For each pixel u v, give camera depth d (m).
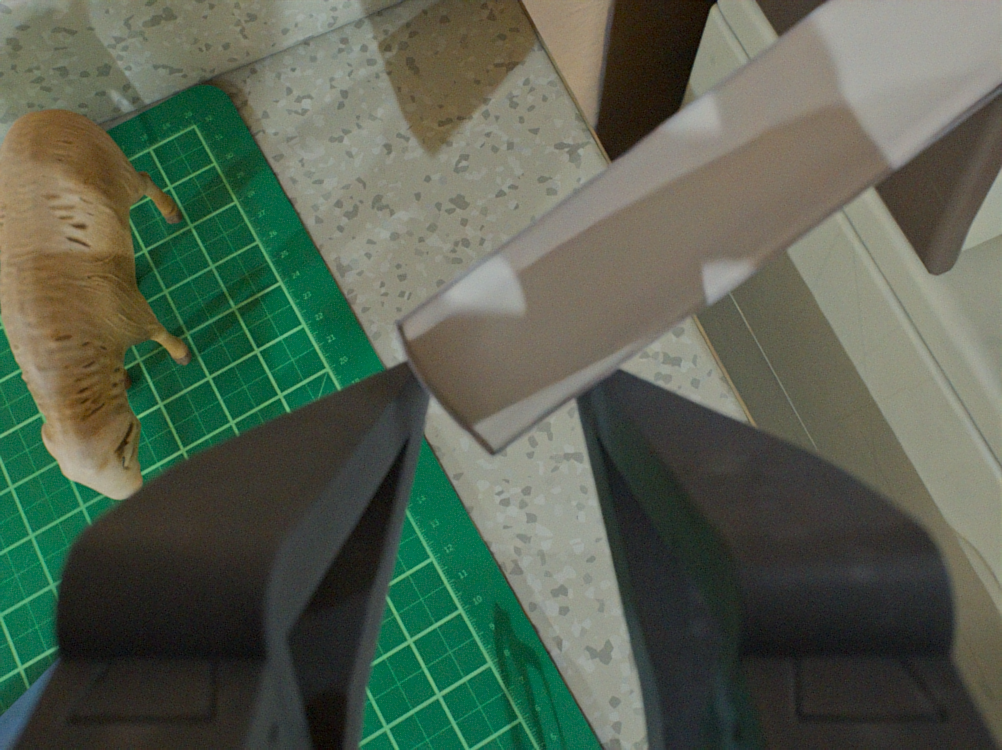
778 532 0.075
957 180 0.276
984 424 0.318
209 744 0.066
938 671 0.071
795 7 0.322
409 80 0.421
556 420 0.371
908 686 0.070
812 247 0.388
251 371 0.380
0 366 0.385
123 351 0.322
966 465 0.341
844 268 0.368
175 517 0.078
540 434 0.370
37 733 0.066
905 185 0.303
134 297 0.328
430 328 0.115
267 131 0.416
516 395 0.115
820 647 0.072
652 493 0.098
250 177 0.407
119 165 0.330
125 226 0.326
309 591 0.082
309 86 0.422
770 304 0.459
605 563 0.354
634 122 0.739
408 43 0.427
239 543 0.074
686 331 0.380
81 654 0.072
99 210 0.309
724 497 0.083
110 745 0.065
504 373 0.115
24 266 0.287
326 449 0.097
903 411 0.371
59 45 0.364
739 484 0.086
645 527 0.118
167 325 0.388
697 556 0.082
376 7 0.426
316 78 0.423
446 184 0.404
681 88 0.713
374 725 0.337
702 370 0.375
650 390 0.120
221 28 0.395
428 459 0.366
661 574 0.113
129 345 0.329
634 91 0.691
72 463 0.302
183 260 0.396
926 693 0.069
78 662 0.072
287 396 0.376
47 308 0.285
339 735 0.101
